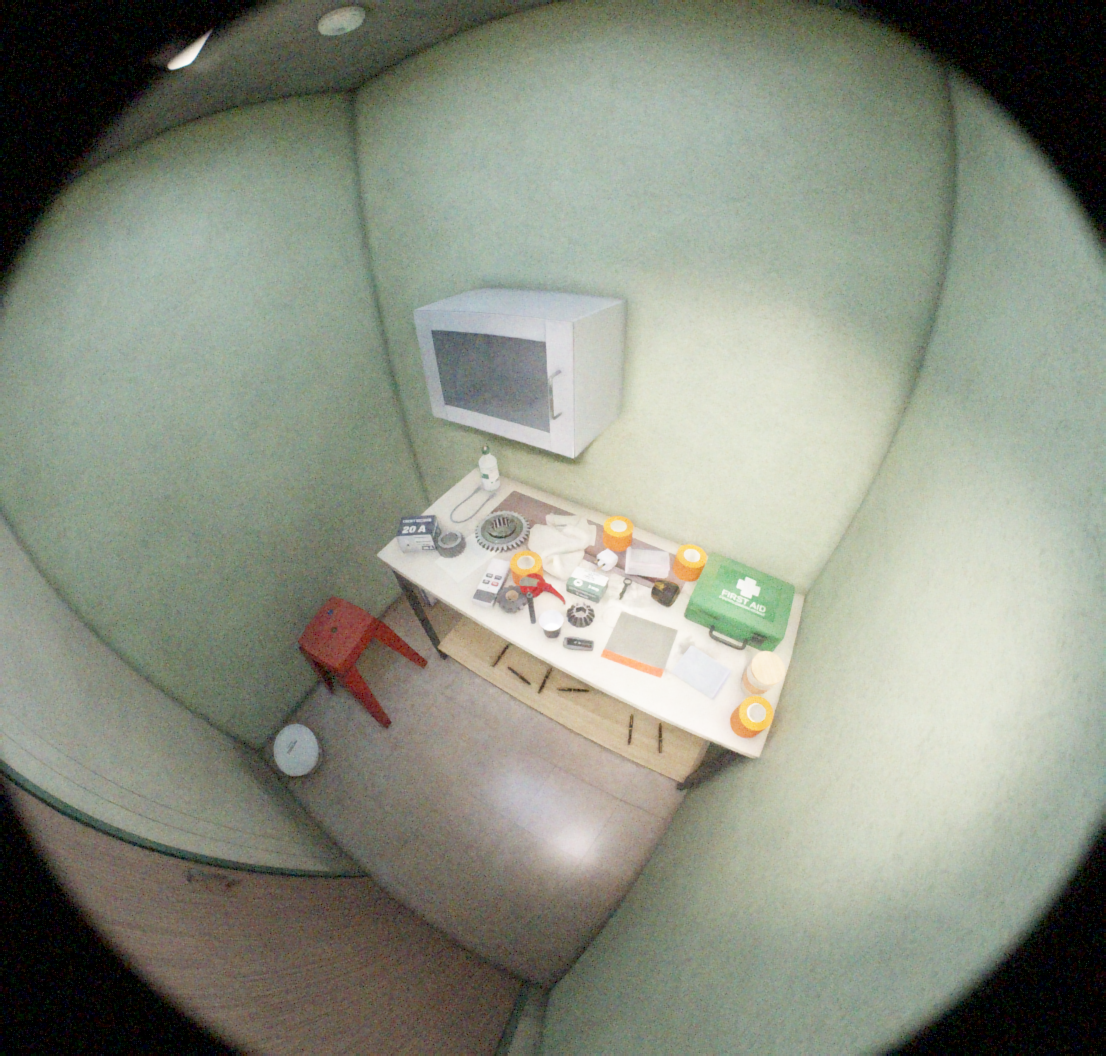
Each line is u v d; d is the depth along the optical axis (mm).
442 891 1035
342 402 1320
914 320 482
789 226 521
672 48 302
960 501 333
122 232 276
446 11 228
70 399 367
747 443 912
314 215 820
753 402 835
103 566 603
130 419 597
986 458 276
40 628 272
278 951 289
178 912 167
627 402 1031
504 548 1241
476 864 1133
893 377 588
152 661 814
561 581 1171
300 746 1352
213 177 429
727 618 969
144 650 780
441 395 1008
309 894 613
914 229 356
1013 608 180
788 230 528
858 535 763
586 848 1189
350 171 810
